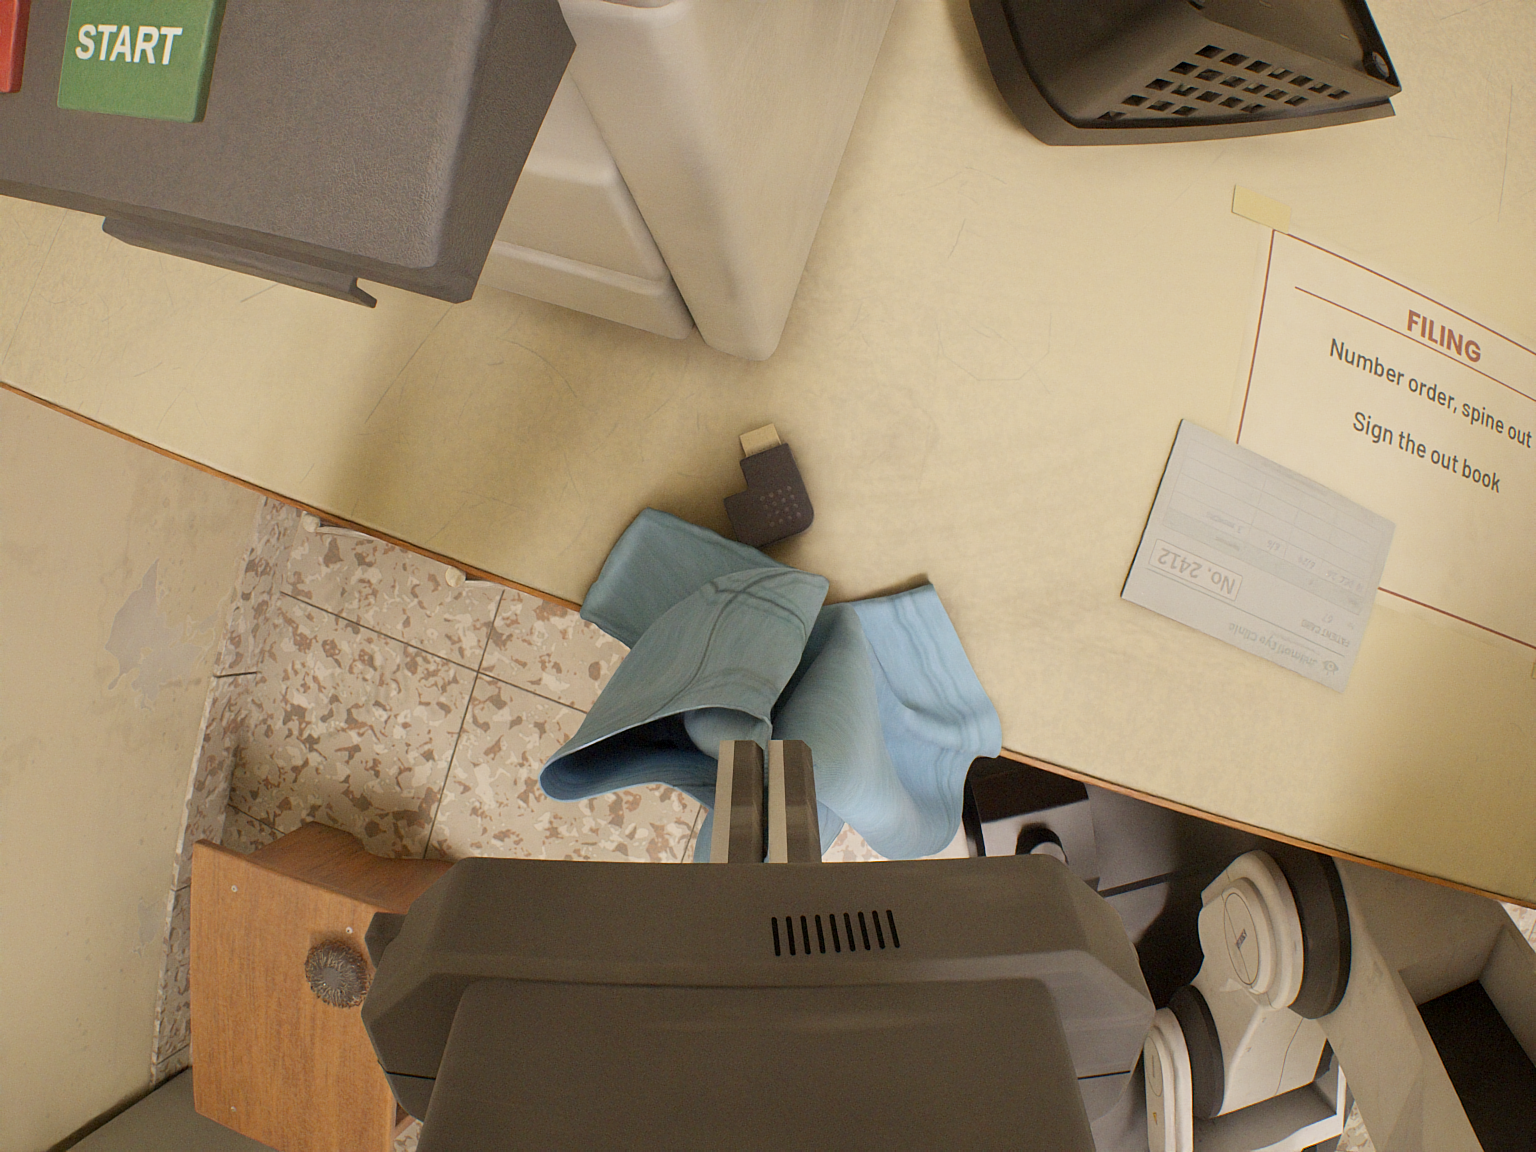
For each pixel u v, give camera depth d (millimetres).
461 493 409
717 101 184
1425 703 367
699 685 297
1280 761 373
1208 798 376
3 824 757
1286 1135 748
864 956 129
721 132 196
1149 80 331
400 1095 141
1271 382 380
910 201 397
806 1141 104
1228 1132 795
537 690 1176
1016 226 393
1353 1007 490
